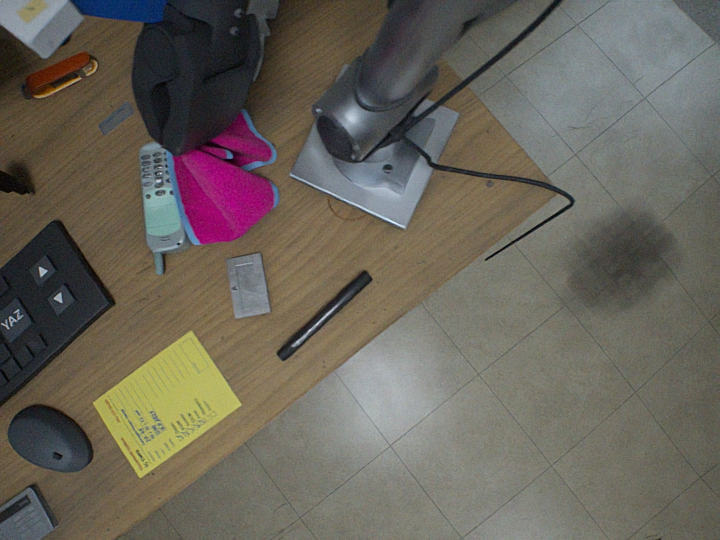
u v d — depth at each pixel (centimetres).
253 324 49.9
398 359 126.0
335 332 49.6
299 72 53.2
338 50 53.3
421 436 123.5
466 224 50.6
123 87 53.6
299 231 51.0
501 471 121.9
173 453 48.5
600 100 133.1
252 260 50.0
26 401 49.5
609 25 136.0
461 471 122.2
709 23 135.1
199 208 50.8
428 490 121.8
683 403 122.5
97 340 50.1
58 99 53.7
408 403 124.6
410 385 125.1
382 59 29.5
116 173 52.3
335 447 123.7
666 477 120.3
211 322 50.1
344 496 122.2
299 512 122.0
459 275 128.2
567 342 125.4
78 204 52.0
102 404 49.2
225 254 50.9
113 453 48.7
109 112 53.3
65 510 48.0
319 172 50.3
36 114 53.6
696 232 127.9
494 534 120.0
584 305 126.4
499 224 50.5
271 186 49.3
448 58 135.7
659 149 131.0
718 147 130.7
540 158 131.5
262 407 48.9
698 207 128.7
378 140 39.8
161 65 32.0
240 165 51.7
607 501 120.0
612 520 119.4
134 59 32.9
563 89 133.8
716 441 121.0
